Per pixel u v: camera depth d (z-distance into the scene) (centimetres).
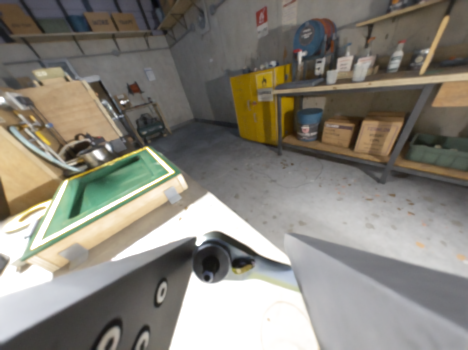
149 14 369.8
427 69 103.5
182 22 320.4
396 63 115.7
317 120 173.7
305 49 147.1
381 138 131.6
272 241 113.6
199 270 7.0
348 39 149.8
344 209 123.7
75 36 290.3
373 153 141.5
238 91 233.5
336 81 136.0
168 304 5.3
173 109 468.2
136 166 65.3
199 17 272.2
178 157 287.4
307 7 160.6
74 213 42.4
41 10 273.1
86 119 105.0
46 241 32.8
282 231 118.7
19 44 264.4
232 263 7.3
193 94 443.2
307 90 141.9
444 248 89.0
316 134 185.3
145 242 36.0
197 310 23.2
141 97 404.6
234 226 34.6
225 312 22.3
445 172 108.5
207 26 272.5
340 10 144.1
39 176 65.3
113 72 353.7
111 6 325.8
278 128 194.8
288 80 195.7
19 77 274.7
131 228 40.8
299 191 150.6
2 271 37.5
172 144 362.4
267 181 173.8
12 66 266.7
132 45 360.5
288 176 173.6
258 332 20.0
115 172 64.4
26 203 65.3
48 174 66.3
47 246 31.9
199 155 275.1
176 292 6.0
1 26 251.5
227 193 170.5
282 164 196.4
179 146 339.7
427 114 136.4
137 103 403.0
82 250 36.4
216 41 277.2
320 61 142.5
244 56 248.8
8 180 60.2
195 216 39.7
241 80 217.9
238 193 166.7
